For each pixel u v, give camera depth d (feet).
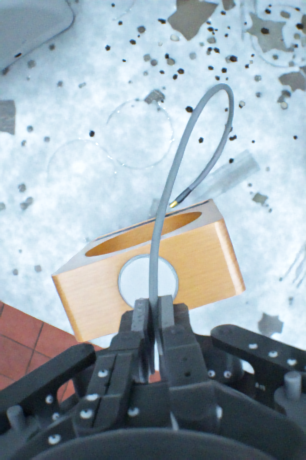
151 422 0.357
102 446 0.218
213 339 0.491
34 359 4.508
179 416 0.320
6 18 0.872
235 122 1.107
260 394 0.442
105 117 1.135
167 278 0.755
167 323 0.554
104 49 1.107
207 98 0.836
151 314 0.642
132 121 1.131
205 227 0.740
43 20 0.977
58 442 0.345
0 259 1.224
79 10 1.096
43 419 0.435
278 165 1.114
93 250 0.986
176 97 1.111
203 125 1.116
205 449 0.216
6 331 4.487
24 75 1.136
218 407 0.331
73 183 1.170
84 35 1.106
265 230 1.143
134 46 1.099
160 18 1.082
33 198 1.187
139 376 0.469
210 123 1.114
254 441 0.311
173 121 1.121
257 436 0.316
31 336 4.467
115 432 0.232
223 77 1.092
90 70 1.119
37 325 4.440
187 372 0.396
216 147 1.122
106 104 1.130
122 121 1.133
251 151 1.115
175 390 0.357
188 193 1.116
